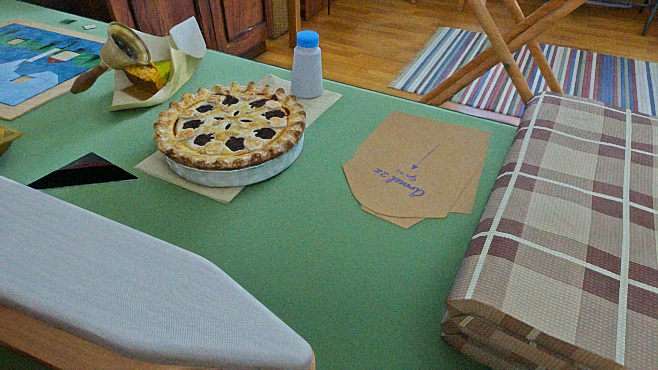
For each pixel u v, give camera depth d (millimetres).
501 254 372
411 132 678
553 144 504
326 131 681
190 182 575
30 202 390
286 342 286
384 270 466
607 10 2497
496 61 911
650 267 363
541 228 396
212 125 602
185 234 505
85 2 1226
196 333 291
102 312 303
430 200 553
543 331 322
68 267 333
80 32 979
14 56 867
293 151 593
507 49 851
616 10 2497
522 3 2595
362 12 2451
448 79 1125
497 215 415
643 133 526
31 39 937
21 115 705
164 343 285
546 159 484
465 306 349
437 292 445
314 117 709
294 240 499
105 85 794
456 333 388
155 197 555
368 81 1779
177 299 311
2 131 579
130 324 296
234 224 518
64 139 656
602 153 491
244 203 548
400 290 446
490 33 840
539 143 507
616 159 480
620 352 309
